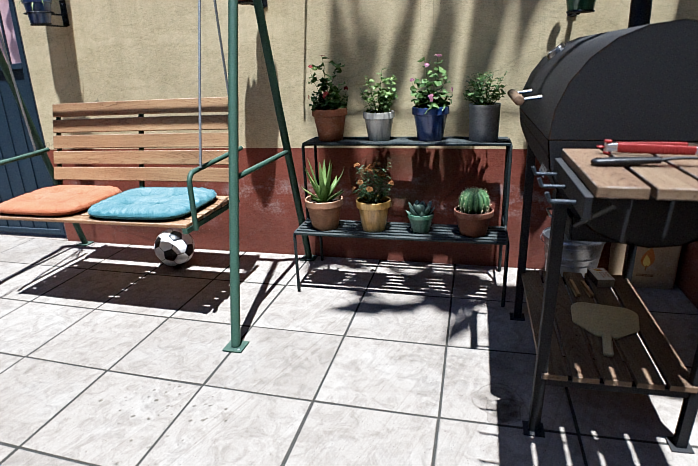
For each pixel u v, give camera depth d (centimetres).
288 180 265.3
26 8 243.0
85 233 314.2
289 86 247.7
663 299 210.3
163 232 262.9
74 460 135.8
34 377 174.4
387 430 143.5
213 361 181.4
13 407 158.4
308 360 179.5
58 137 256.2
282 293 233.4
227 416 152.0
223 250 291.5
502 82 222.0
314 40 236.8
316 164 250.6
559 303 168.6
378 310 213.6
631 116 102.7
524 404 151.3
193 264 272.5
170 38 254.8
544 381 132.8
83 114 250.7
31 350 192.0
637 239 110.8
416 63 228.7
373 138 225.0
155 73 263.7
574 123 106.1
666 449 129.8
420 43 225.2
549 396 154.2
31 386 169.3
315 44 237.3
